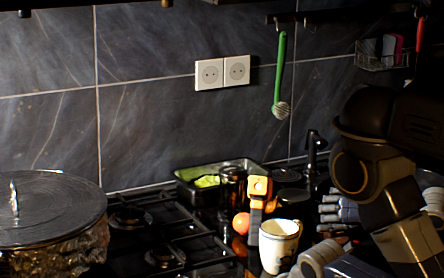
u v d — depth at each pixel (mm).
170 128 2092
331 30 2250
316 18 2169
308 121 2317
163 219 1944
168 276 1649
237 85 2153
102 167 2030
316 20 2213
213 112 2143
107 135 2007
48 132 1926
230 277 1680
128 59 1968
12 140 1887
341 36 2275
